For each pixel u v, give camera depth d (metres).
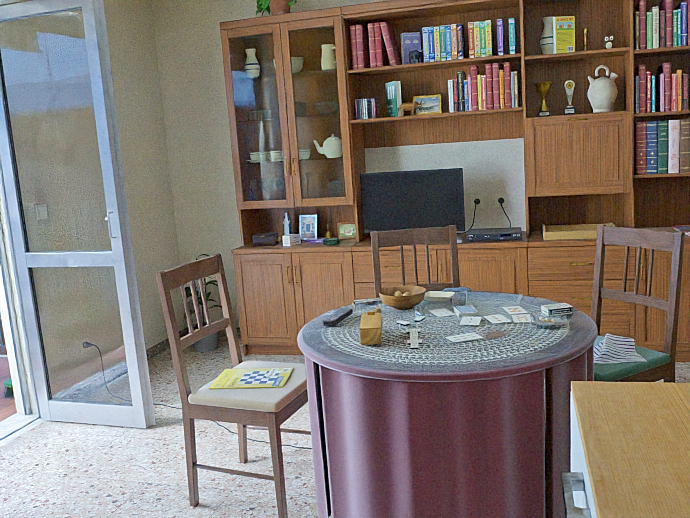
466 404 1.782
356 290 4.166
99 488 2.797
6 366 4.602
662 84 3.657
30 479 2.915
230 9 4.514
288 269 4.262
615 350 2.570
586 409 1.352
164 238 4.776
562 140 3.809
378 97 4.349
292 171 4.271
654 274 3.686
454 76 4.198
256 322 4.394
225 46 4.237
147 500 2.674
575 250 3.773
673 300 2.558
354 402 1.877
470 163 4.281
